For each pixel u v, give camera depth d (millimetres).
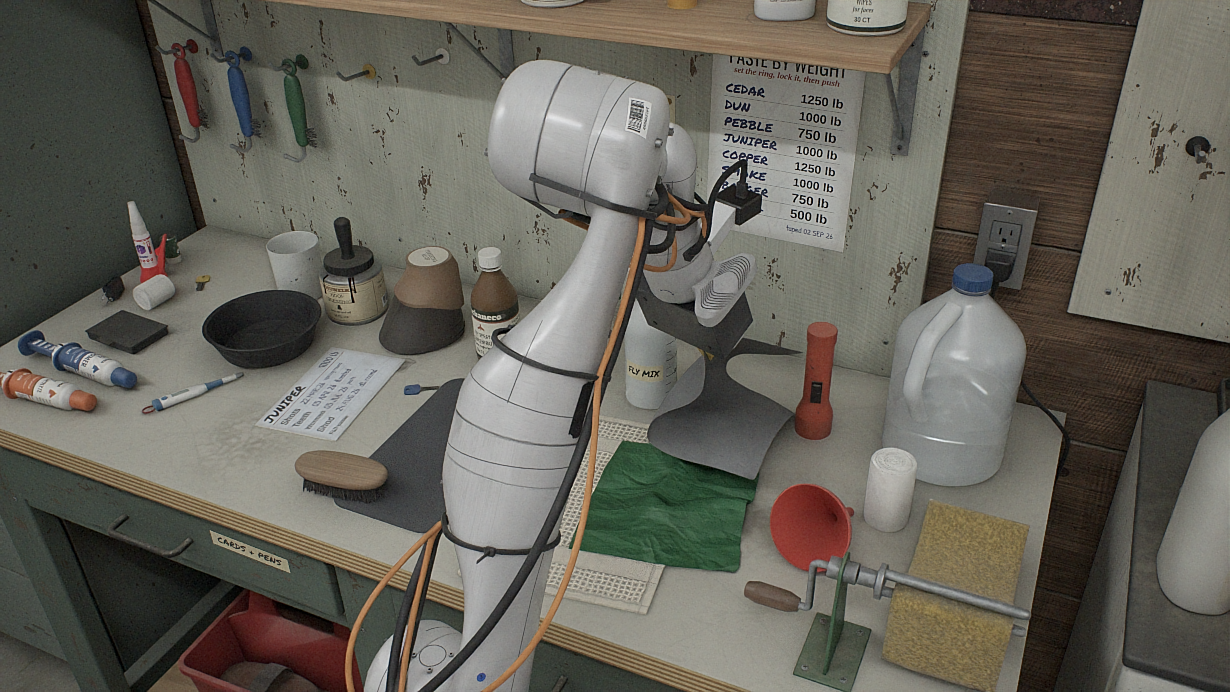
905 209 1367
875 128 1329
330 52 1641
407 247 1785
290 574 1375
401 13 1293
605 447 1390
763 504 1294
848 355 1518
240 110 1730
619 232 664
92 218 1795
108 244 1836
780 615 1144
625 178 649
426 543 755
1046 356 1410
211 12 1700
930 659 1028
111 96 1777
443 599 1215
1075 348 1386
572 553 651
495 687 667
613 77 668
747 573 1198
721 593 1173
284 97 1730
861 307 1469
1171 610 998
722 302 1074
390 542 1255
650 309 1180
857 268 1440
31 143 1661
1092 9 1170
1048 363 1413
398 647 744
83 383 1553
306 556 1336
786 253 1476
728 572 1200
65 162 1724
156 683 1960
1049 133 1261
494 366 693
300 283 1706
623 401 1480
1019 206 1282
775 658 1096
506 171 669
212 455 1403
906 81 1279
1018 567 1148
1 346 1689
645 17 1204
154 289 1711
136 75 1814
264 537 1314
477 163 1629
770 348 1318
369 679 764
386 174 1721
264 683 1866
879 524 1242
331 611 1378
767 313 1541
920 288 1415
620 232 665
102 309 1732
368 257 1648
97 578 1976
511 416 684
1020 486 1309
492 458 691
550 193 672
